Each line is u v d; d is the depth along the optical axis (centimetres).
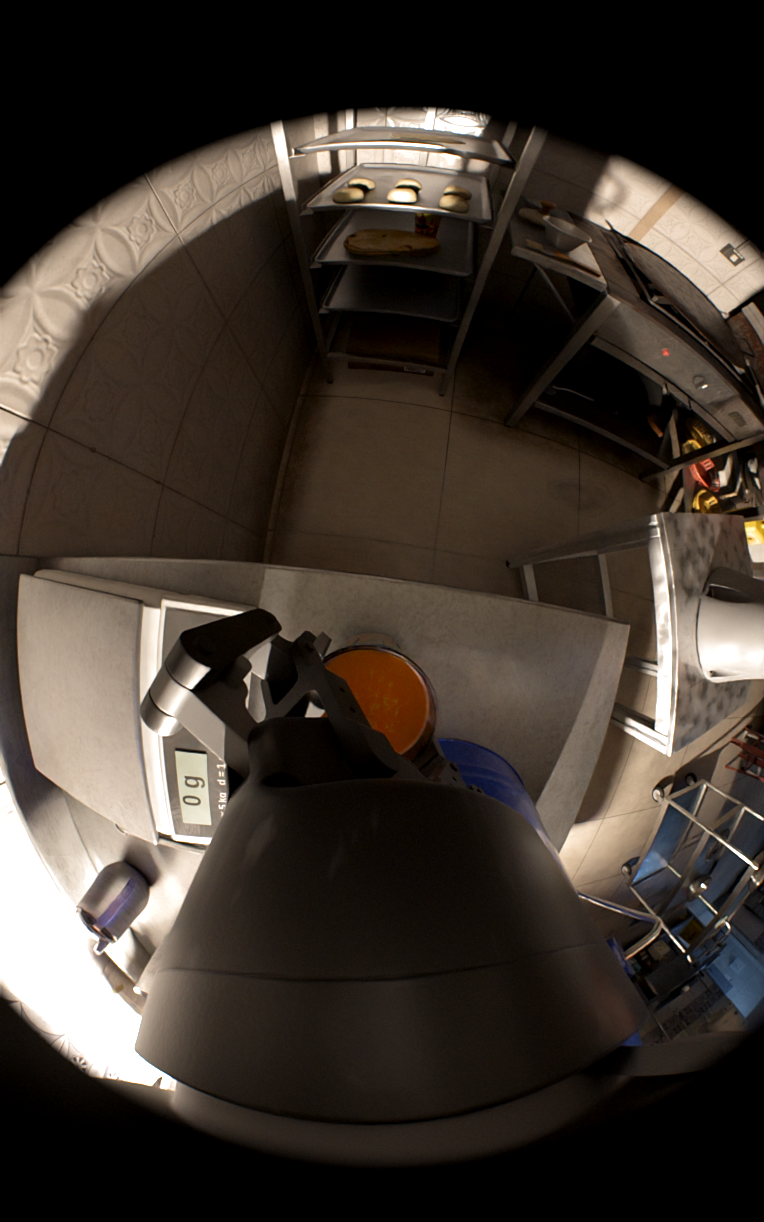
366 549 107.6
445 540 108.9
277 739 6.0
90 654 15.5
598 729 26.0
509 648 24.3
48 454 17.3
